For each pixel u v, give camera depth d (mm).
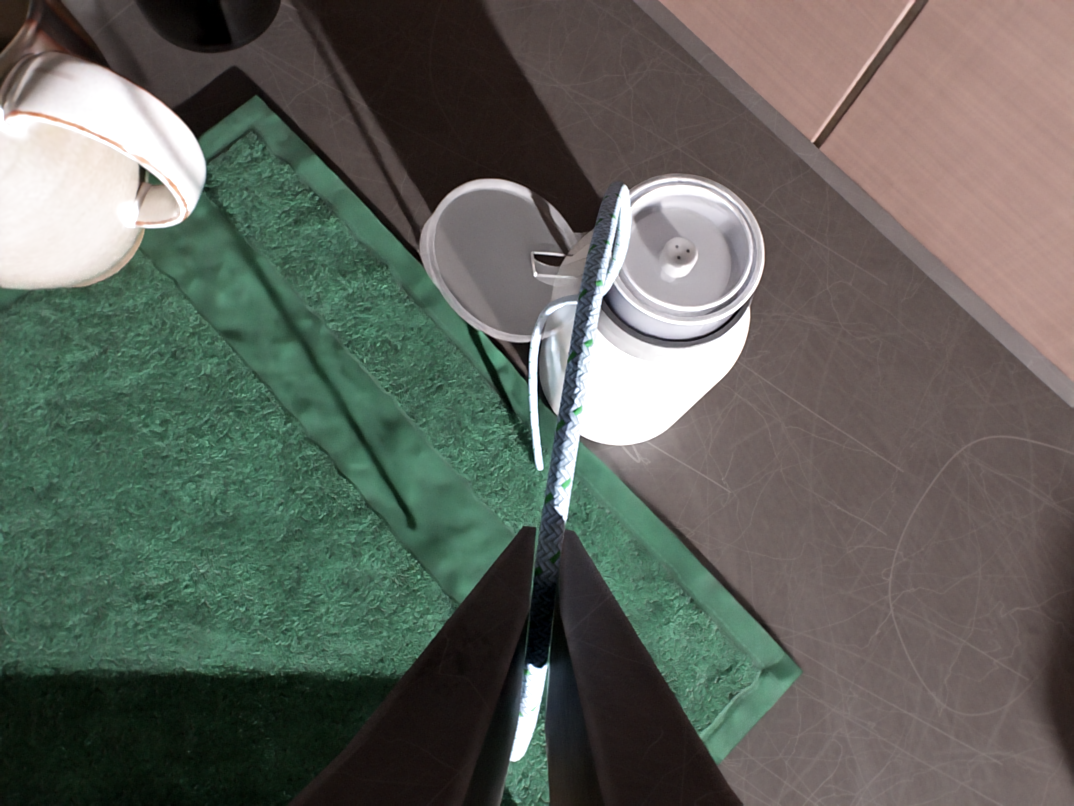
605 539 295
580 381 88
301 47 341
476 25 349
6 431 291
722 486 306
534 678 94
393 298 312
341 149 331
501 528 293
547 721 88
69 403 295
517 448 301
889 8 268
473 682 69
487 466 299
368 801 57
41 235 239
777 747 285
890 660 294
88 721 270
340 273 313
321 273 313
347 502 292
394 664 280
